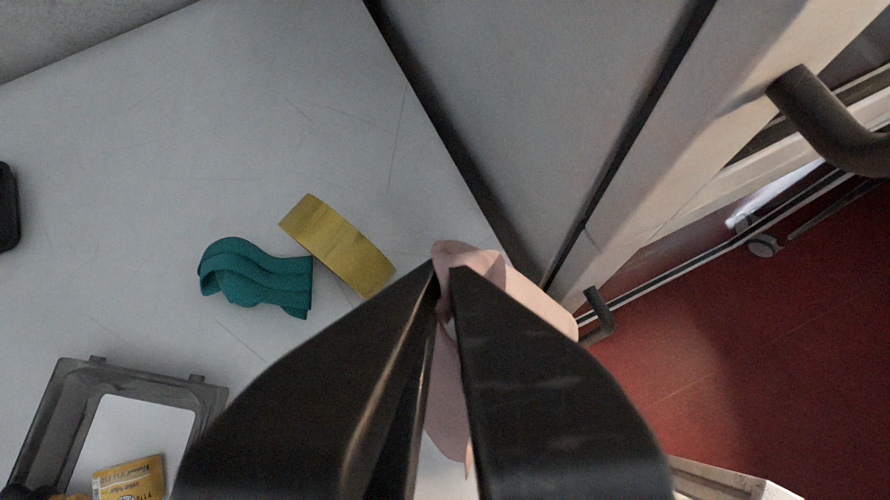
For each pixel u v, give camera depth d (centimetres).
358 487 5.6
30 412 45.0
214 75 56.3
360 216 49.0
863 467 103.2
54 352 46.8
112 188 52.3
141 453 42.7
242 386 44.3
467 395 9.4
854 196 107.7
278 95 54.7
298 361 7.1
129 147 53.9
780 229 121.4
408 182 49.8
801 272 117.5
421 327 9.5
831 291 115.5
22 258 50.4
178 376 45.1
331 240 36.8
